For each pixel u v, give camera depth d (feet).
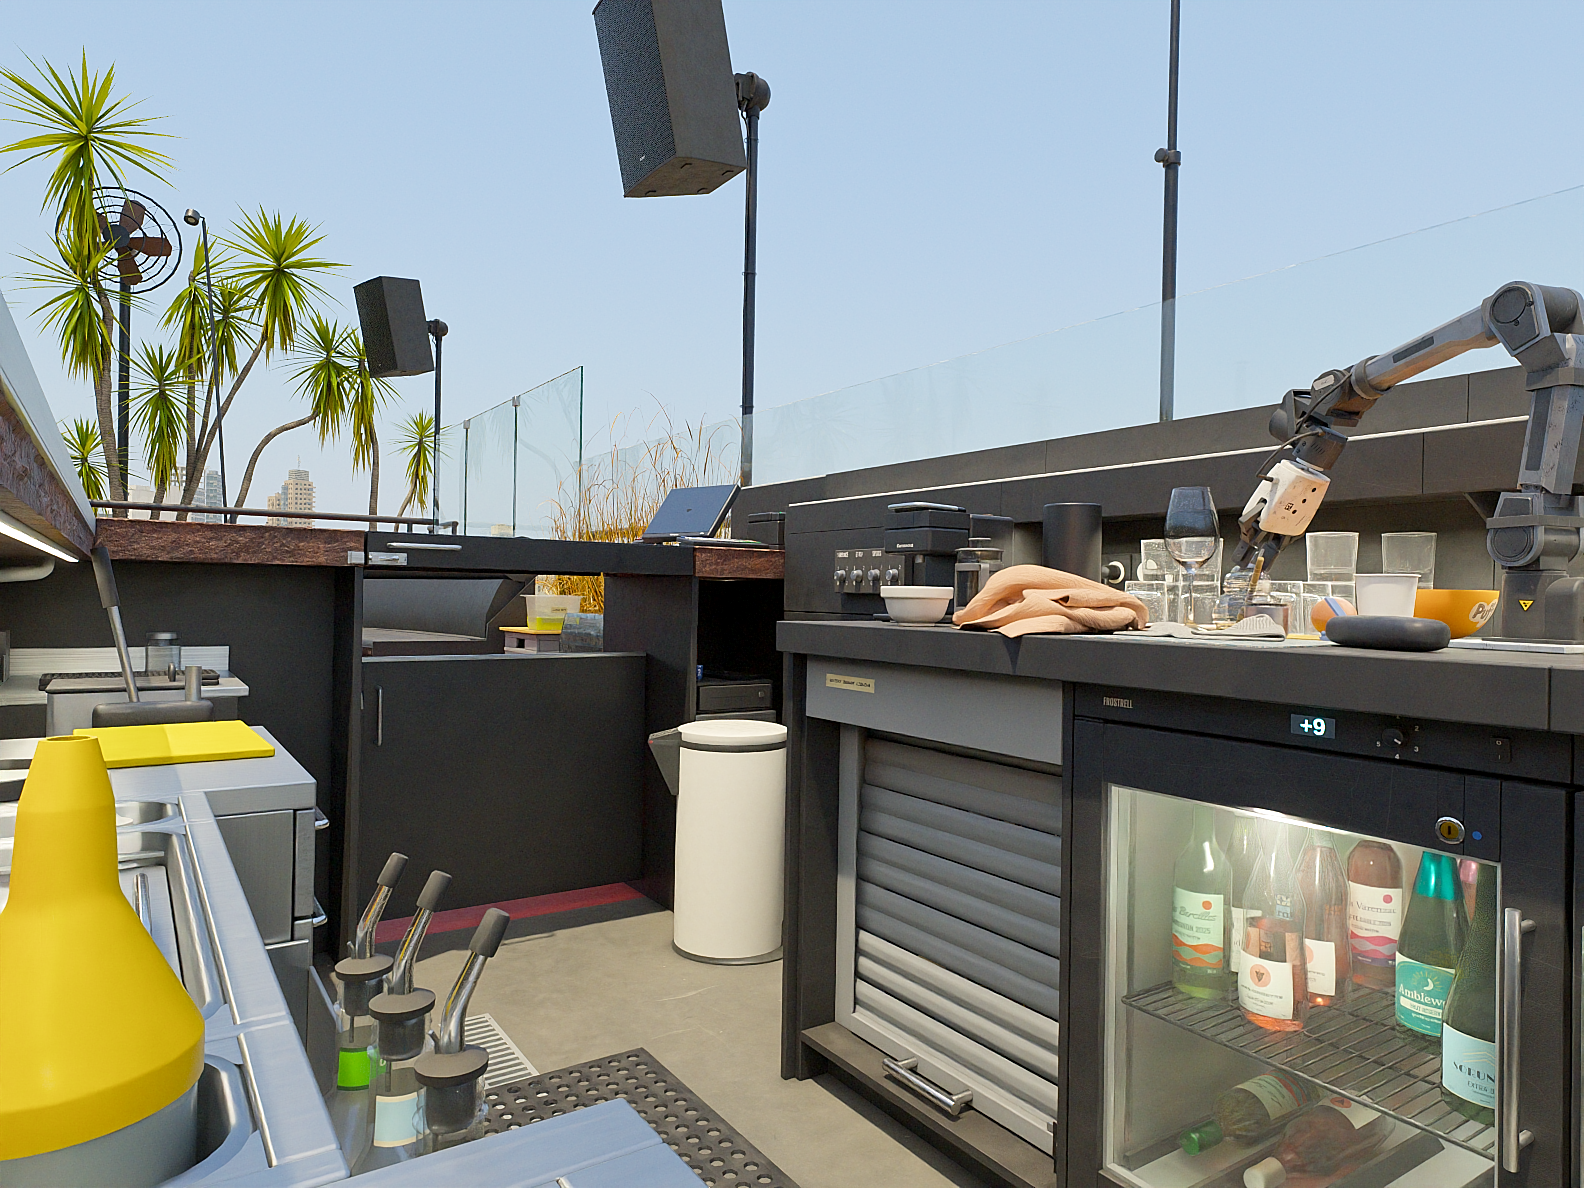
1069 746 4.638
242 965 1.815
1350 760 3.577
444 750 9.188
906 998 6.093
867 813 6.584
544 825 9.730
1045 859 5.315
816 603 9.570
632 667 10.237
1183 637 4.370
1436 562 5.837
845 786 6.519
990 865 5.635
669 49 11.646
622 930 9.235
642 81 11.936
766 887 8.556
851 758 6.470
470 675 9.313
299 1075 1.411
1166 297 7.807
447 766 9.205
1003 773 5.606
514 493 20.790
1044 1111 5.161
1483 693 3.088
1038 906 5.298
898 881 6.253
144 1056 1.202
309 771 8.492
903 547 6.520
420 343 25.321
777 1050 6.864
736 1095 6.242
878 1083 5.768
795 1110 6.074
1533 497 3.881
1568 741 3.056
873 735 6.644
